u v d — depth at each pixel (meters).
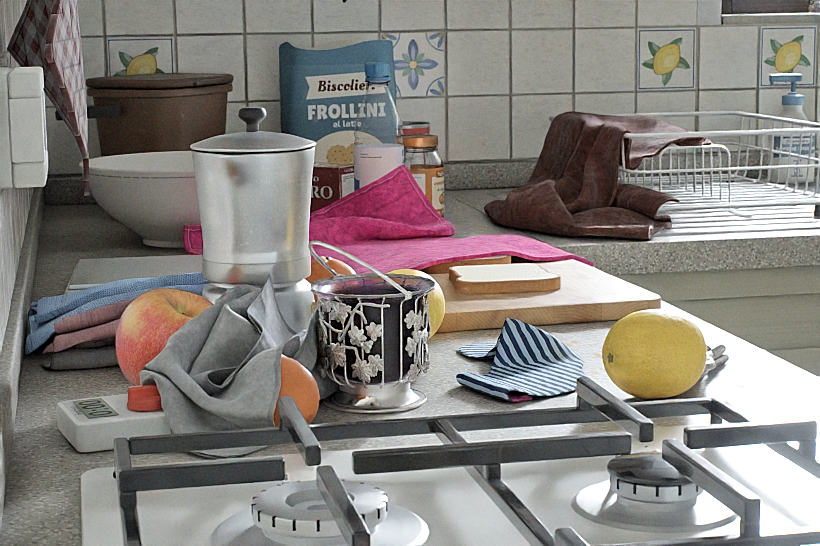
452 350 1.300
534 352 1.245
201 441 0.945
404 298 1.089
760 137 2.526
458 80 2.406
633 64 2.462
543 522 0.850
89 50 2.284
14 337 1.182
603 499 0.879
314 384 1.049
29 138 1.091
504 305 1.396
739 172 2.519
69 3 1.245
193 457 1.000
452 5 2.386
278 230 1.179
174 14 2.305
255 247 1.176
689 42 2.475
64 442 1.039
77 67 1.266
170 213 1.822
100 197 1.857
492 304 1.402
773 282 1.948
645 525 0.836
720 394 1.143
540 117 2.444
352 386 1.111
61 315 1.319
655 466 0.864
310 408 1.042
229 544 0.815
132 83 2.057
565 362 1.239
